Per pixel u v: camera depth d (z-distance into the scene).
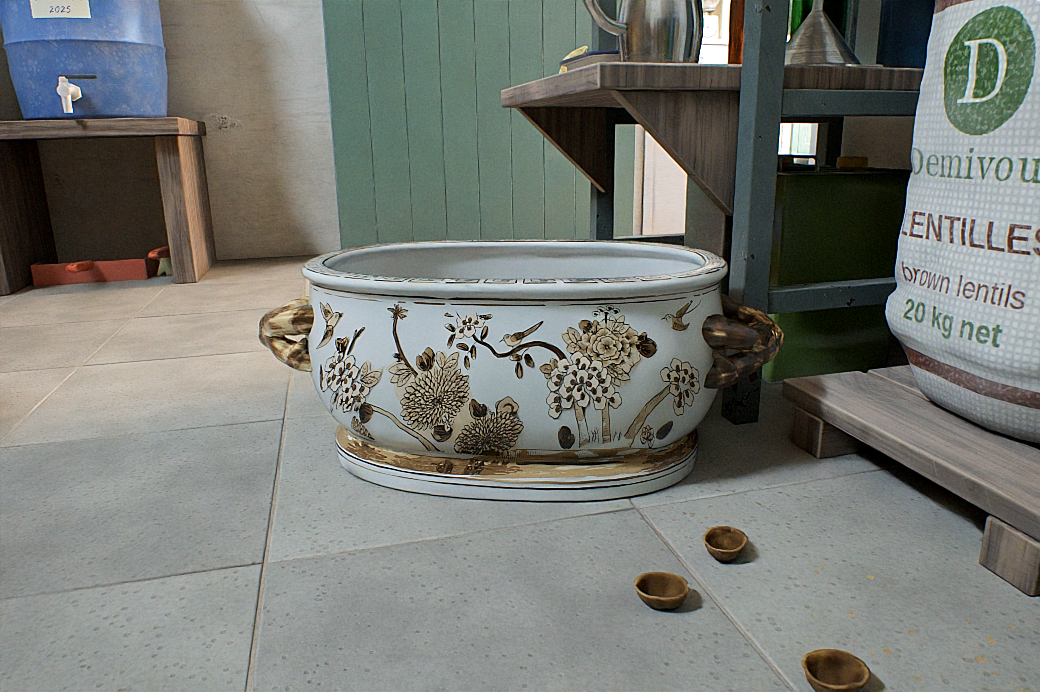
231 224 1.922
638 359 0.579
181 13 1.764
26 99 1.481
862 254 0.877
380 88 1.803
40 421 0.816
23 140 1.661
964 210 0.560
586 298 0.569
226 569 0.529
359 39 1.759
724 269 0.619
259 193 1.920
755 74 0.680
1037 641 0.433
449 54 1.836
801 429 0.709
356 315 0.611
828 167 0.956
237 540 0.565
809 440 0.698
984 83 0.533
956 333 0.571
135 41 1.511
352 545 0.557
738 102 0.717
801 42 0.801
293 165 1.924
